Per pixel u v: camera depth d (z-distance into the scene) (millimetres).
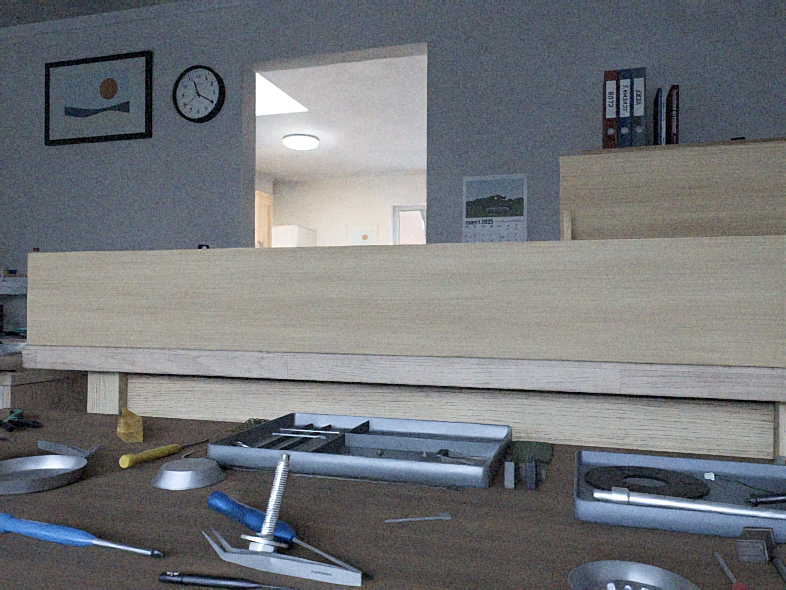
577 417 859
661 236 909
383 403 940
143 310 996
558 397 867
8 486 555
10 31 3766
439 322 857
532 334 821
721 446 808
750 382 748
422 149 6572
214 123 3391
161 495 559
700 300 764
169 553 430
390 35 3108
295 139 6026
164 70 3485
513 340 828
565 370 809
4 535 464
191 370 969
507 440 721
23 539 456
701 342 763
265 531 422
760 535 432
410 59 4174
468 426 792
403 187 7642
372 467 610
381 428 825
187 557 423
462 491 575
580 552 436
